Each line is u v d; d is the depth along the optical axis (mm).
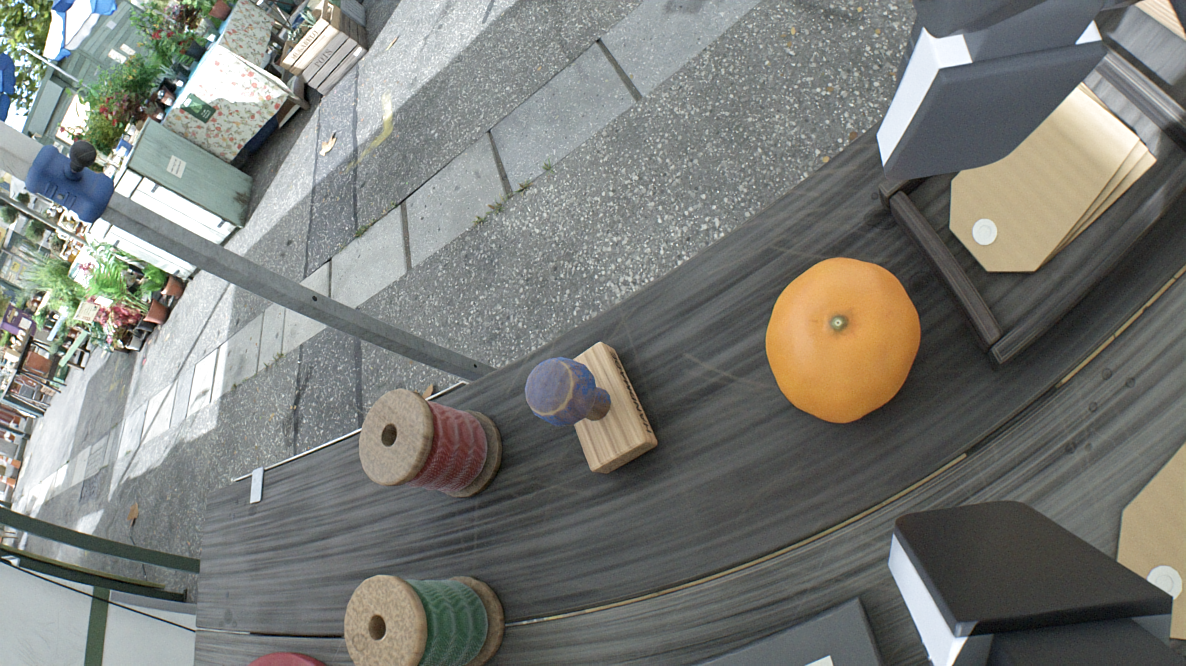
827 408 131
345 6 3389
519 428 265
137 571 2140
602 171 1334
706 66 1211
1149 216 60
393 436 258
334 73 3222
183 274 3565
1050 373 85
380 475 240
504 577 218
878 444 131
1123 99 80
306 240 2498
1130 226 66
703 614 144
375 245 2014
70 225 4243
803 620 113
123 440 3242
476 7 2355
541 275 1323
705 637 137
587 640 170
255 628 317
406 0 3101
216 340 2761
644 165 1234
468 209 1695
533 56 1827
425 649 174
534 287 1320
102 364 4869
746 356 193
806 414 160
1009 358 95
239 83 3160
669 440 200
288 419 1854
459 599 201
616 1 1611
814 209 198
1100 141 86
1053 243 96
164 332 3607
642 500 194
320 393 1789
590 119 1464
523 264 1391
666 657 142
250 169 3835
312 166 2906
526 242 1423
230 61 3082
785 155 939
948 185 144
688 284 233
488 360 1310
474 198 1699
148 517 2345
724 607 140
